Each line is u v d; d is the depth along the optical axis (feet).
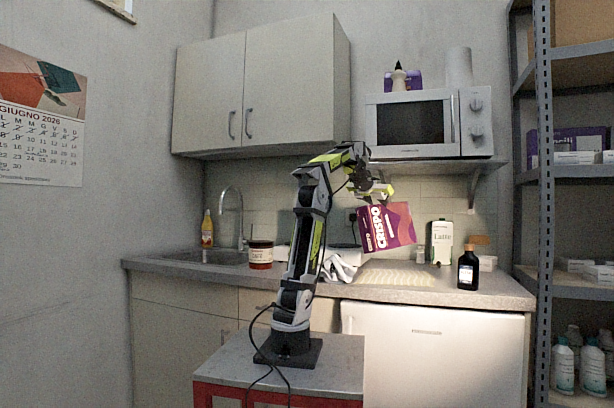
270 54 4.768
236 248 6.065
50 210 3.588
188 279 4.208
